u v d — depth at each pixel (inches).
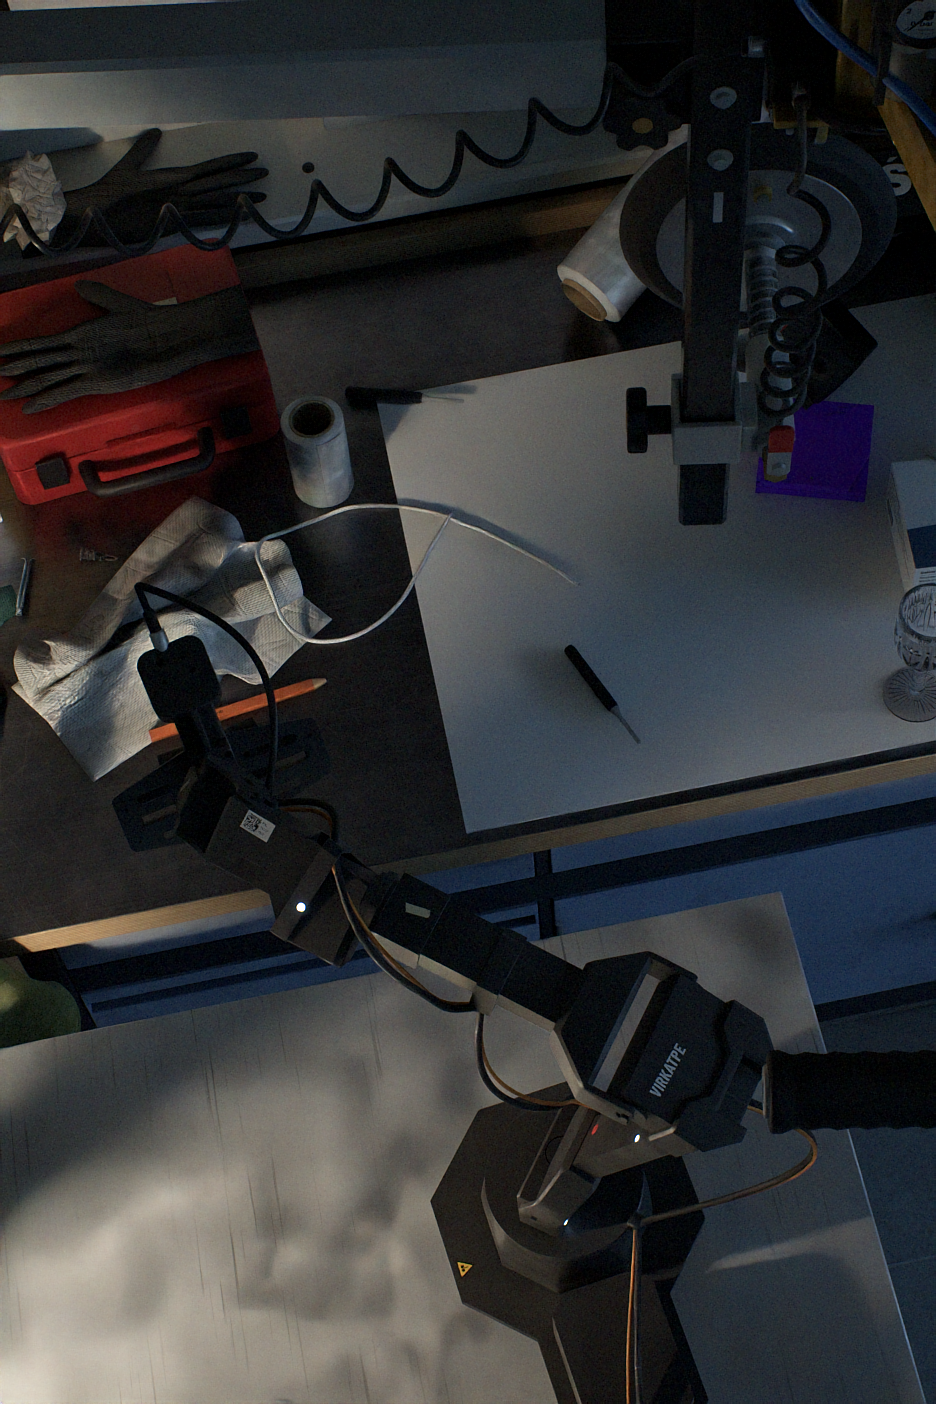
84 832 80.87
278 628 84.65
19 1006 79.92
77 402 85.54
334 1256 71.34
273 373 90.74
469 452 88.08
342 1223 71.86
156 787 61.04
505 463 87.72
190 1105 74.11
